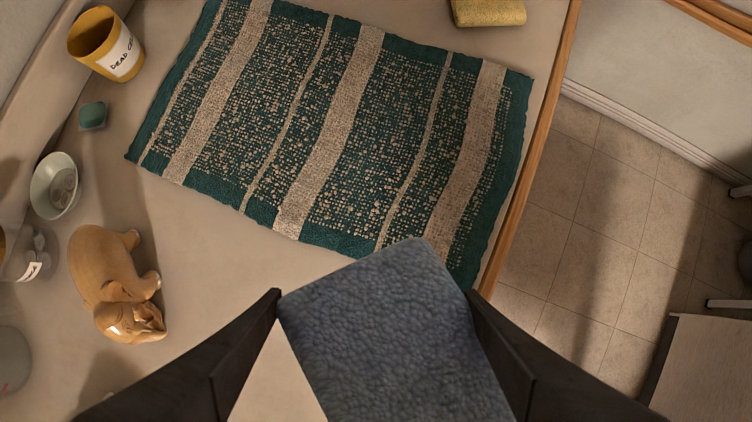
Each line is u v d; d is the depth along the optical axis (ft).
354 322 0.468
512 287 4.298
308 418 1.334
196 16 1.632
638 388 4.030
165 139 1.516
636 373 4.065
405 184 1.462
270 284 1.422
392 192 1.453
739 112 3.268
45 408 1.336
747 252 4.106
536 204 4.453
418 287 0.494
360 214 1.439
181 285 1.426
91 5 1.413
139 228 1.467
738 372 2.729
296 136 1.503
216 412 0.290
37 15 1.236
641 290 4.240
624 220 4.394
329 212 1.447
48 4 1.260
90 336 1.393
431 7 1.607
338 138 1.496
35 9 1.218
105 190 1.499
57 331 1.396
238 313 1.405
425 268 0.511
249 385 1.358
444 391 0.427
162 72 1.586
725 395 2.755
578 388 0.259
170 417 0.222
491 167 1.465
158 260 1.444
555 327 4.205
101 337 1.392
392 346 0.454
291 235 1.433
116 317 1.094
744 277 4.170
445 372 0.439
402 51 1.550
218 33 1.595
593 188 4.470
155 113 1.531
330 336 0.457
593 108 4.625
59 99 1.466
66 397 1.345
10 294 1.426
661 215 4.391
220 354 0.322
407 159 1.480
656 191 4.445
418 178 1.465
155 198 1.487
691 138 4.130
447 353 0.451
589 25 3.407
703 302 4.176
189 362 0.300
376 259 0.514
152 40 1.619
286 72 1.551
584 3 3.173
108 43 1.319
